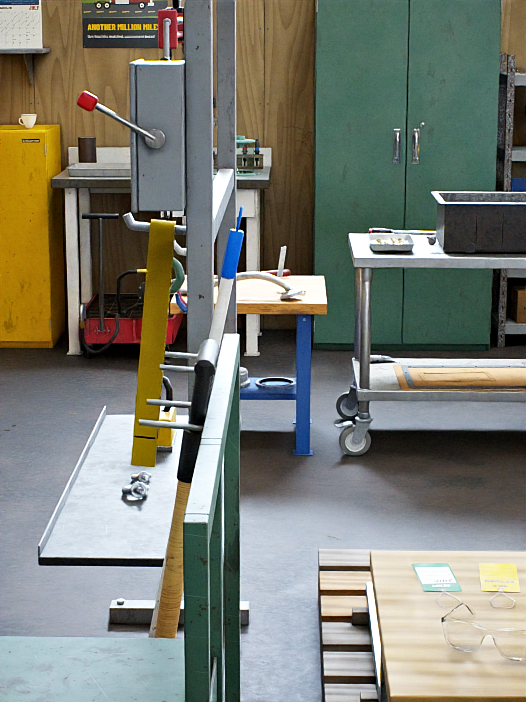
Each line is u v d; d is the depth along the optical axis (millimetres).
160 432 3709
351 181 7369
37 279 7525
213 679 2045
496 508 5175
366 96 7272
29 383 6907
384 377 5916
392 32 7198
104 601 4356
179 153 2697
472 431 6125
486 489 5382
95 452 3713
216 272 7977
